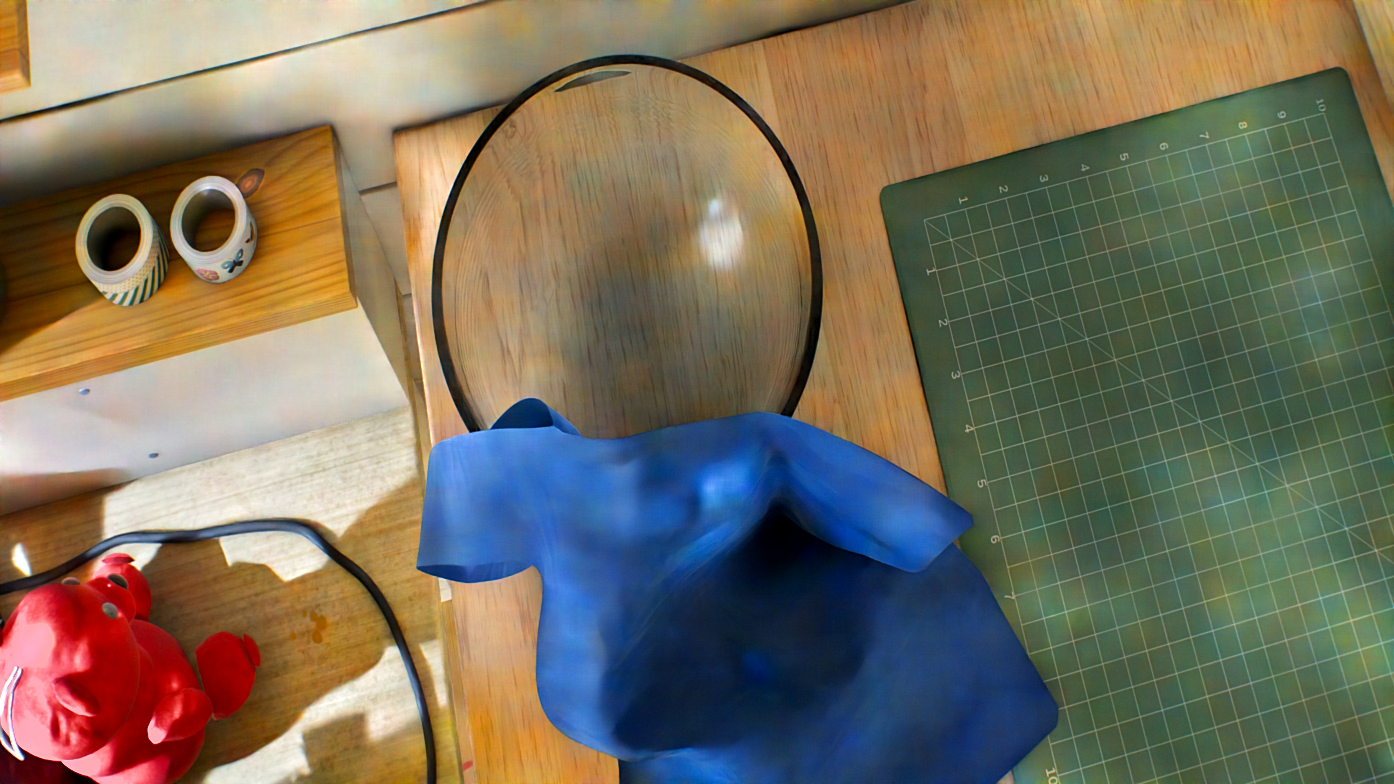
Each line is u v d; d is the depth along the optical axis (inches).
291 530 33.62
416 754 32.41
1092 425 28.06
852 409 28.21
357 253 29.79
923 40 30.54
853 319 28.74
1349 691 26.67
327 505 33.99
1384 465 27.91
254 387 31.27
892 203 29.33
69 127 26.86
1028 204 29.37
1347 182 29.60
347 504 34.00
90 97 26.43
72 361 27.44
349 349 30.88
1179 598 27.12
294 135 28.84
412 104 29.33
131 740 29.58
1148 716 26.50
